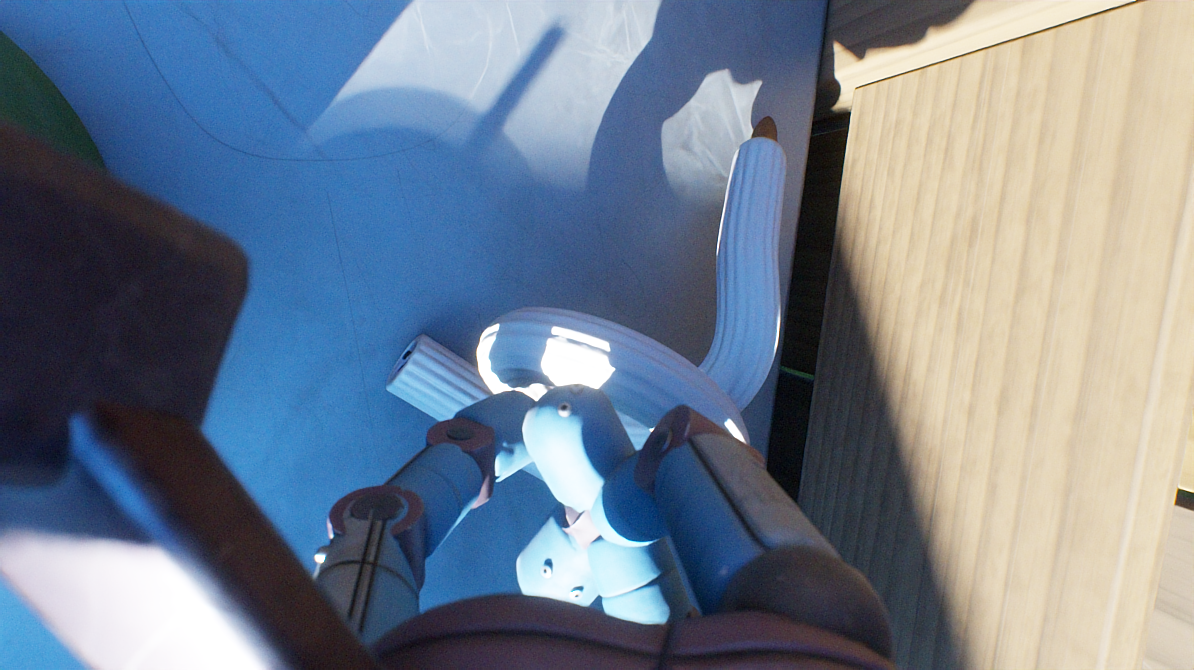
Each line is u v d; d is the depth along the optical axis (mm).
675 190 275
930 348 247
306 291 234
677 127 271
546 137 254
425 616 67
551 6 248
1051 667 199
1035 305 210
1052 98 209
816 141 399
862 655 65
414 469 146
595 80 258
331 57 227
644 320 278
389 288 243
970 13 221
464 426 165
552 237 261
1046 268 207
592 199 264
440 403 234
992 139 228
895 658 255
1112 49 193
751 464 107
